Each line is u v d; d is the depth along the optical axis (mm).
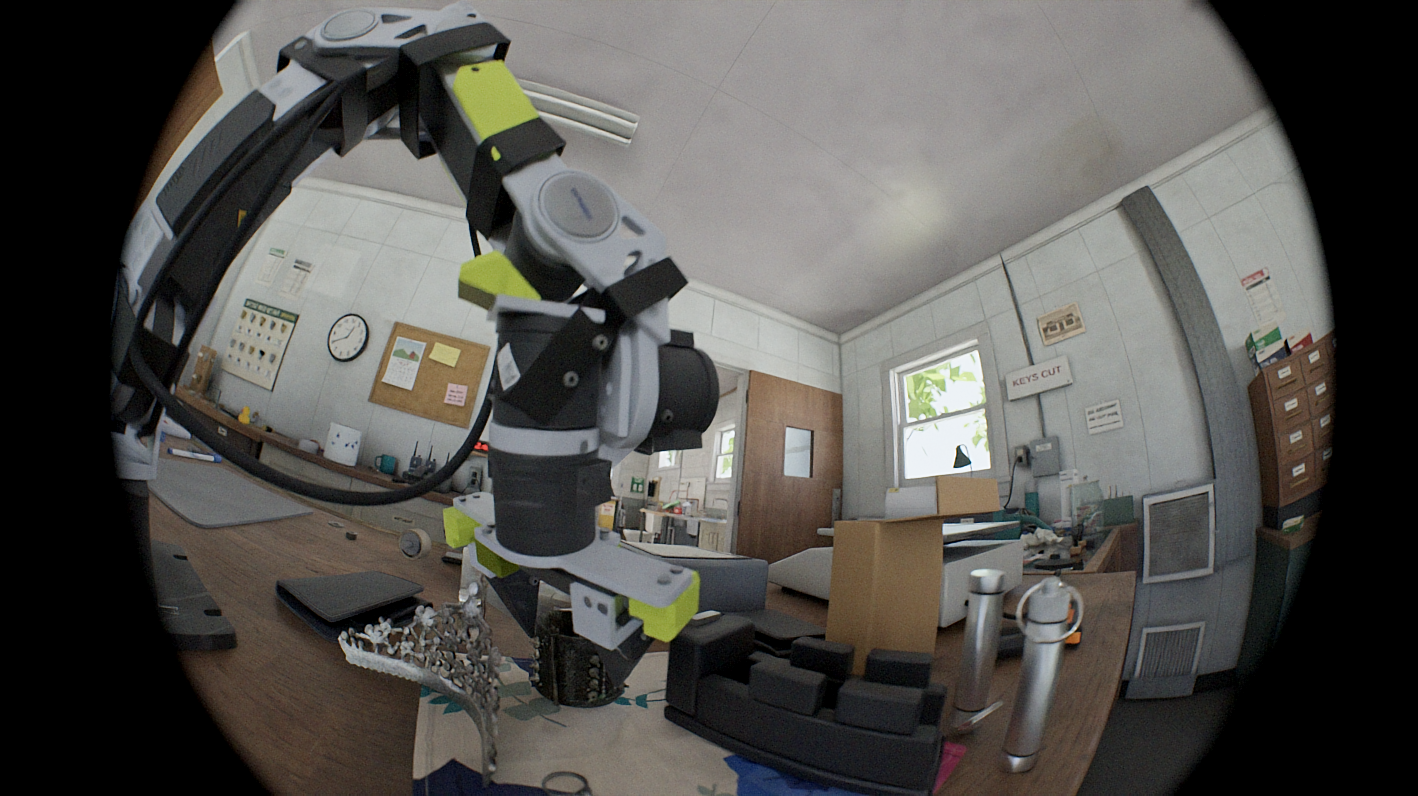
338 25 56
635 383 171
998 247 1852
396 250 1642
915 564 239
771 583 583
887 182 1615
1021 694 88
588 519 161
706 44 1054
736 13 920
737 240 2217
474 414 1718
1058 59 694
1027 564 1104
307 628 91
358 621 128
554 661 151
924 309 2442
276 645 58
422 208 1758
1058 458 1327
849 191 1724
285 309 1159
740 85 1229
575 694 147
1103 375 1210
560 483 147
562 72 1143
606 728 131
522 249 151
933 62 954
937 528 258
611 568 142
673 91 1271
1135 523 740
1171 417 830
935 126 1237
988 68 886
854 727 100
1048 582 104
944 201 1640
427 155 161
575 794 73
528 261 158
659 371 183
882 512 2377
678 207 1975
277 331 1104
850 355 3097
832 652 155
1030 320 1661
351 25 62
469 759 74
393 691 93
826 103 1260
